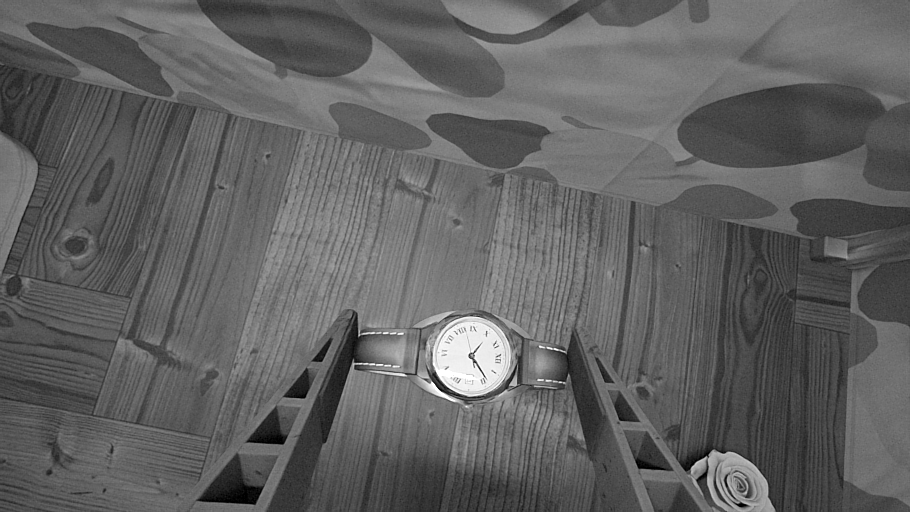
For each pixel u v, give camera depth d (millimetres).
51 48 345
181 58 322
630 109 276
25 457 340
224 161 390
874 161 279
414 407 365
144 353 359
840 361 397
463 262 389
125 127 389
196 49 306
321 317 373
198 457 348
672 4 196
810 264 411
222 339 364
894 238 361
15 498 335
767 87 234
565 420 372
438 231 392
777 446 380
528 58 249
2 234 365
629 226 405
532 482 362
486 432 366
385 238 388
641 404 378
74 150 383
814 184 319
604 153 335
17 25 322
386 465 356
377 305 378
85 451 343
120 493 340
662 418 378
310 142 398
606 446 128
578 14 212
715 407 382
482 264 390
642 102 267
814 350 397
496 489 359
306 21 255
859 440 373
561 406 374
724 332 394
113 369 355
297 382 131
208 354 362
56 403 348
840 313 405
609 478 124
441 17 231
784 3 185
